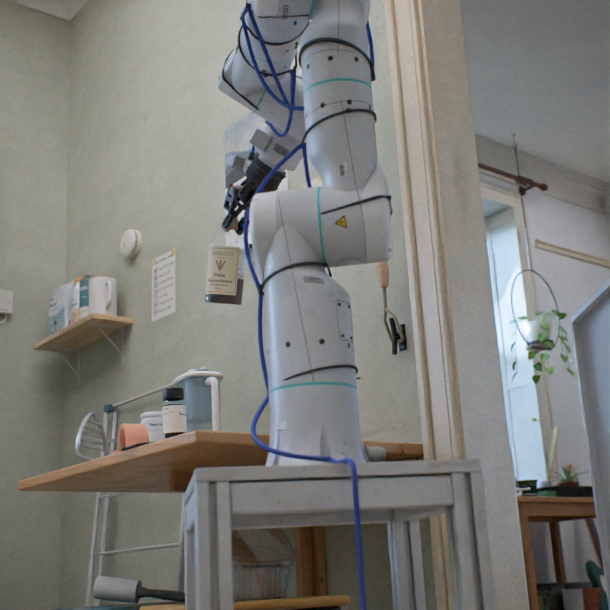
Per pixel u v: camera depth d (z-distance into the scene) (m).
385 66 2.309
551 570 5.022
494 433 2.012
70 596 3.251
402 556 1.406
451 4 2.315
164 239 3.069
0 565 3.217
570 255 5.875
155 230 3.126
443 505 1.150
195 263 2.894
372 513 1.419
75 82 3.834
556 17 4.246
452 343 2.010
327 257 1.350
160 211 3.116
